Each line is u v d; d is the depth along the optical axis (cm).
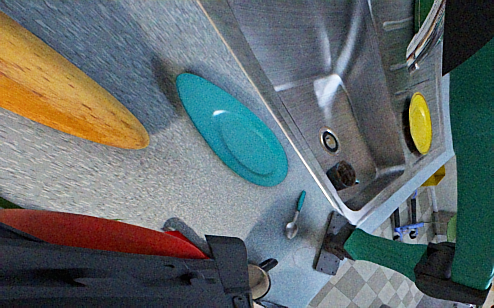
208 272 7.2
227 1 20.3
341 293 149.2
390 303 228.3
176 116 17.3
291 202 30.5
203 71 17.9
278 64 27.2
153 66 16.4
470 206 10.1
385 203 52.6
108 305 5.3
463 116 5.5
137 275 5.6
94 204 16.0
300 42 27.0
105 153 15.8
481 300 18.0
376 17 29.4
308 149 28.5
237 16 21.4
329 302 141.2
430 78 45.7
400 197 57.4
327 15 27.1
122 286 5.4
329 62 33.3
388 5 31.0
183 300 6.9
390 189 51.6
